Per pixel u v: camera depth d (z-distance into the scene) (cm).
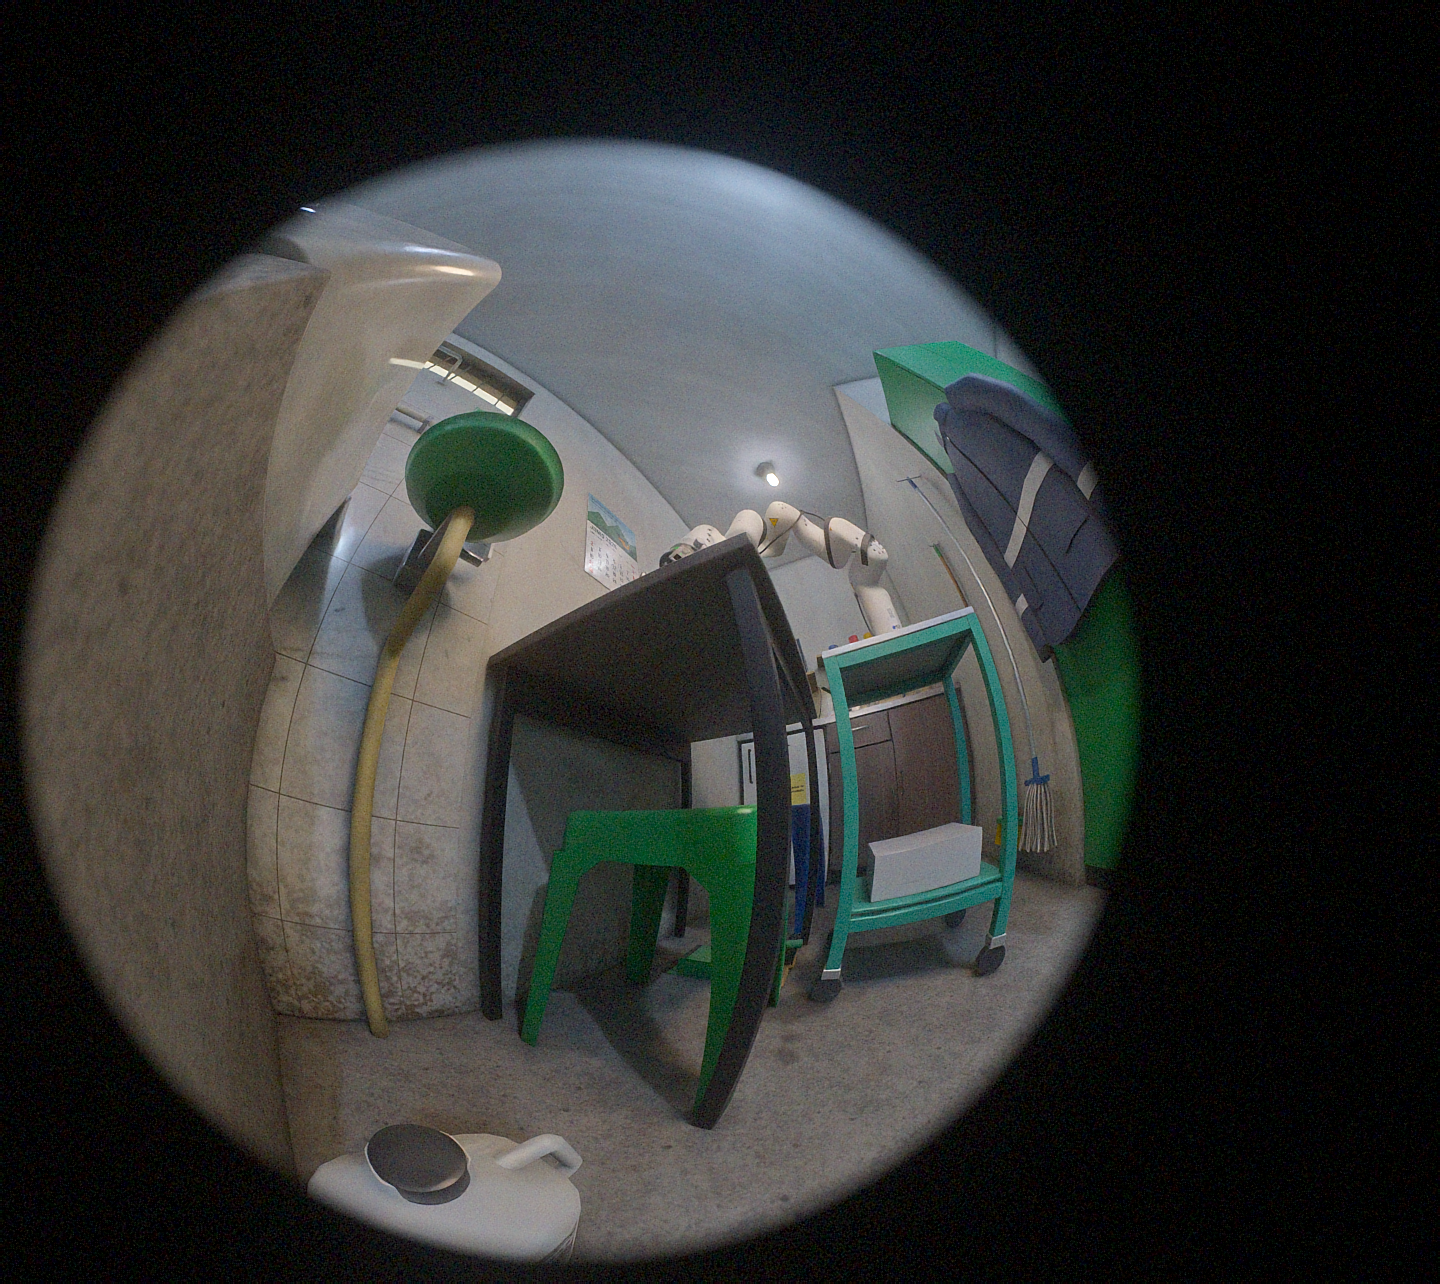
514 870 57.7
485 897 47.5
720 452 143.4
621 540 119.4
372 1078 11.7
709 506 187.2
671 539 169.2
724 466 152.8
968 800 32.2
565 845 45.8
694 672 61.1
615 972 64.7
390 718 46.6
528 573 77.9
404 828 44.1
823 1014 24.3
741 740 171.1
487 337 77.0
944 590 72.5
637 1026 38.0
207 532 5.5
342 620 42.3
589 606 45.9
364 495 45.8
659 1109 13.9
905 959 24.9
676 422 129.5
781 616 40.9
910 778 93.4
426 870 44.6
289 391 5.1
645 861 36.7
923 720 93.7
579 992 53.4
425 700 52.0
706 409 116.5
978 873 15.8
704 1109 10.6
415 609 39.6
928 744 88.8
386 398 18.7
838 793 122.8
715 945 26.3
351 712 41.7
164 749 5.5
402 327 8.2
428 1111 9.6
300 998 18.1
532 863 61.2
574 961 61.1
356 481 32.7
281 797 30.1
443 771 51.8
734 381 93.1
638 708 82.2
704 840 33.1
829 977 30.4
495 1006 39.4
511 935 52.5
